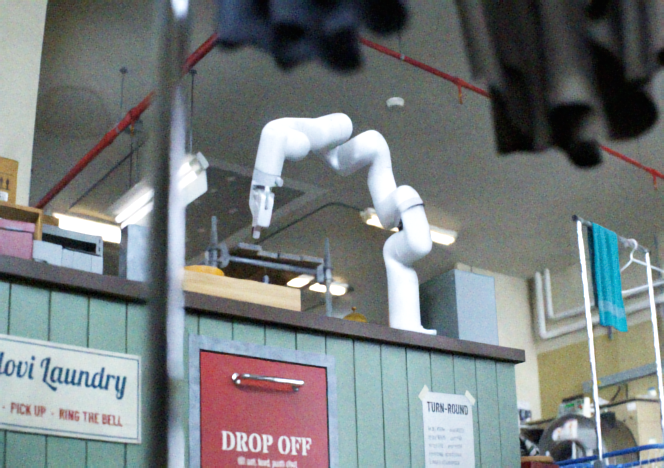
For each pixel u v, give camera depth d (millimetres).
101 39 5790
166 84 627
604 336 10099
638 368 9533
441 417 2625
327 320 2407
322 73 6366
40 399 1876
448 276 2911
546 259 10383
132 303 2086
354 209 8741
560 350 10591
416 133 7291
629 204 8878
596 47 937
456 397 2683
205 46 5146
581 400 8291
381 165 2824
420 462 2534
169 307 584
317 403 2354
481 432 2718
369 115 6979
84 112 6697
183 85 636
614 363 9925
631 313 9846
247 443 2190
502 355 2819
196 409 2122
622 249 10078
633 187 8469
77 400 1931
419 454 2538
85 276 1994
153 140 618
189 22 5684
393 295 2770
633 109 955
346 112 6920
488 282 2962
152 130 621
